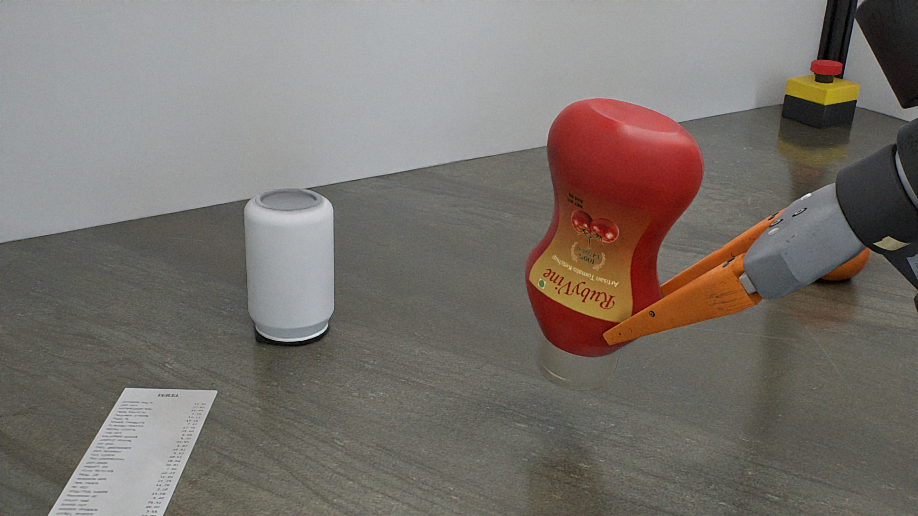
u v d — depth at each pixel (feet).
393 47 3.389
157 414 2.113
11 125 2.821
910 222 1.481
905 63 1.426
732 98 4.402
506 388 2.244
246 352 2.368
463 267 2.844
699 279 1.674
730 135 4.110
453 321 2.537
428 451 2.015
